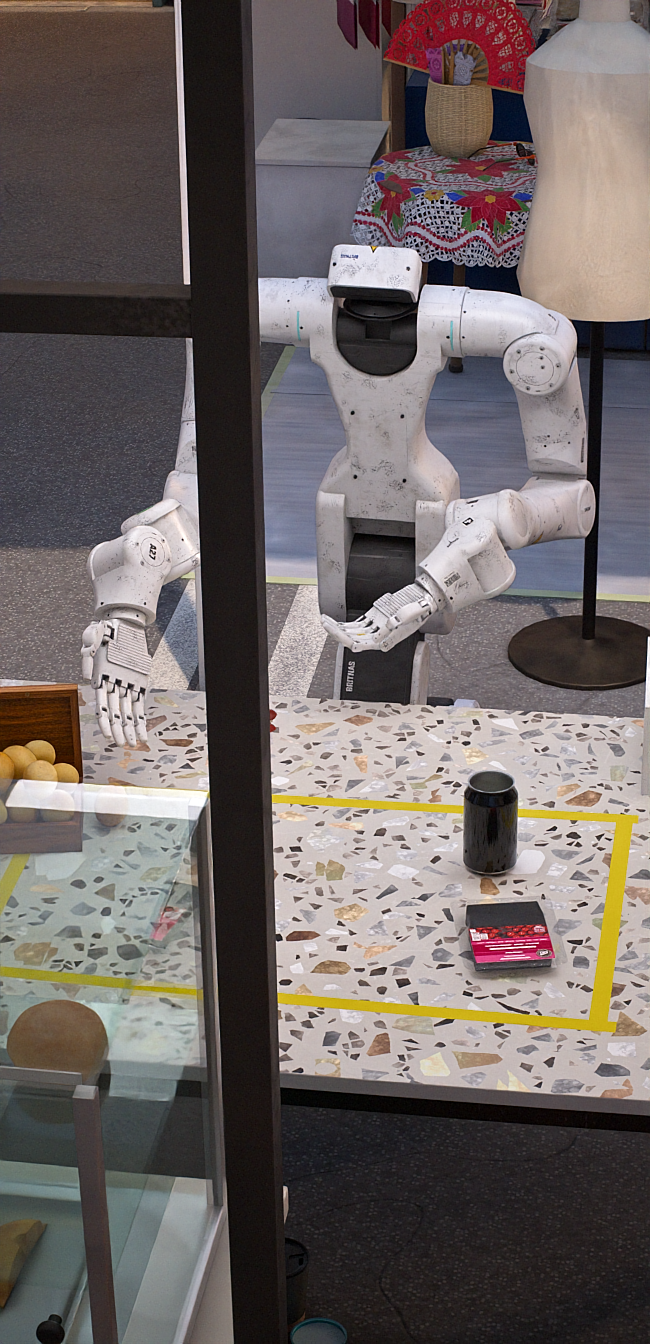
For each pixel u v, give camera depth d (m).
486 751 3.434
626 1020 2.868
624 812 3.284
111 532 6.093
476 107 6.538
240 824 1.919
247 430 1.777
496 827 3.113
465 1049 2.824
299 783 3.364
